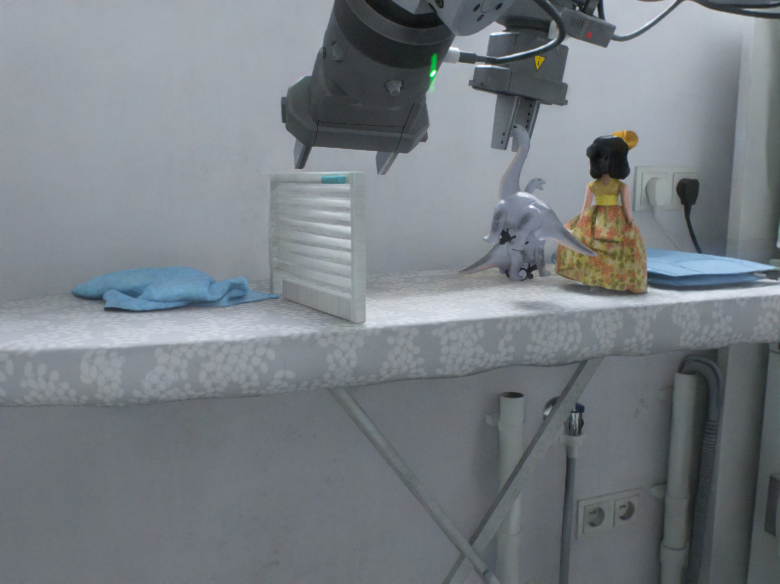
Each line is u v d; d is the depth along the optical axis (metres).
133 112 0.941
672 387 1.367
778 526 1.215
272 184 0.850
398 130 0.577
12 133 0.894
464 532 1.244
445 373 0.741
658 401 1.360
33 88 0.894
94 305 0.808
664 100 1.253
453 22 0.414
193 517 1.060
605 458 1.334
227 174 0.999
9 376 0.613
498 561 1.221
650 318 0.821
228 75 0.978
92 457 0.993
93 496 1.002
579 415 1.210
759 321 0.886
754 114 1.204
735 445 1.315
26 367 0.614
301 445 1.105
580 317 0.784
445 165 1.119
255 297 0.846
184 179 0.979
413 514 1.200
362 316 0.705
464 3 0.400
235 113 0.990
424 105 0.602
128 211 0.959
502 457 1.186
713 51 1.275
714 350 1.392
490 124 1.136
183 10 0.944
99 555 1.018
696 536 1.287
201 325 0.701
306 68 1.015
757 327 0.886
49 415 0.963
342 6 0.467
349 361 0.692
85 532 1.006
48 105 0.904
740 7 0.848
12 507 0.965
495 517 0.998
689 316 0.845
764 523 1.291
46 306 0.801
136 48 0.930
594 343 0.797
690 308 0.843
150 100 0.947
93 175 0.936
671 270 0.915
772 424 1.262
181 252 0.993
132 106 0.940
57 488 0.982
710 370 1.250
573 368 1.273
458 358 0.735
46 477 0.975
